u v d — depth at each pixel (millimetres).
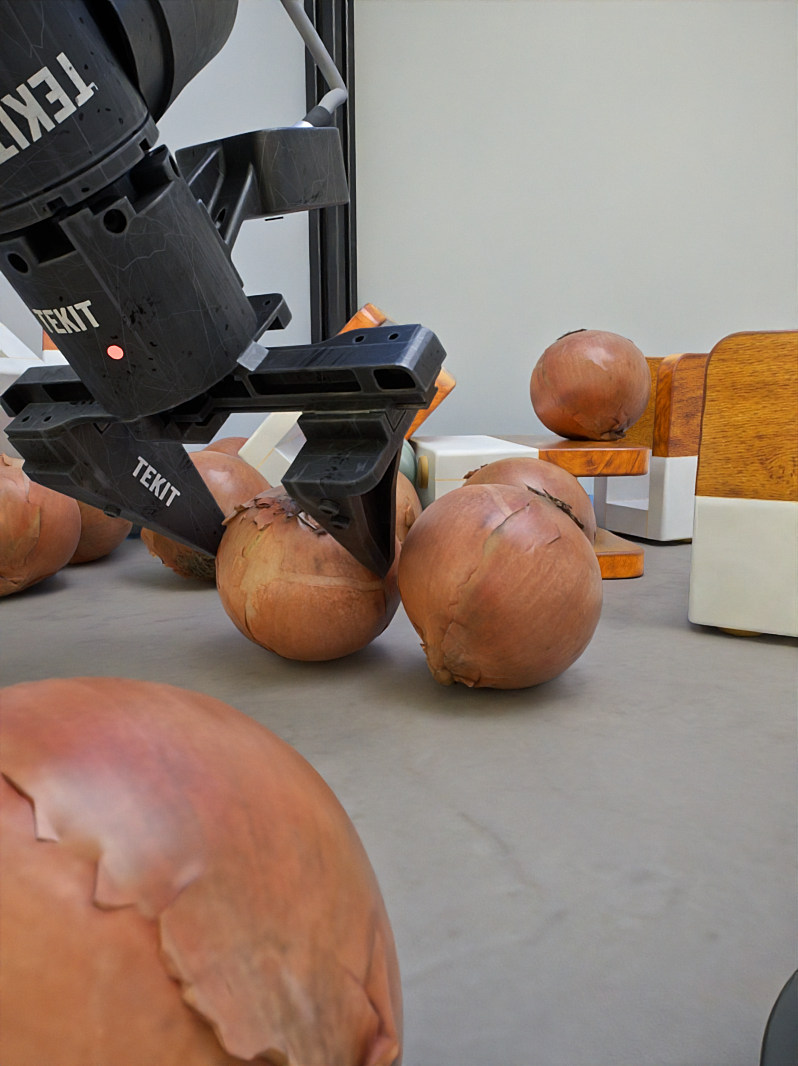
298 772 92
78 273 212
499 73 827
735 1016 143
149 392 238
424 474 470
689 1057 134
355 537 264
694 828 204
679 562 514
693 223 757
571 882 182
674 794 221
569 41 788
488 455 447
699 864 189
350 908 85
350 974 81
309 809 88
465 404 903
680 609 405
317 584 296
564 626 266
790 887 180
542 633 263
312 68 890
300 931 77
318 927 80
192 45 234
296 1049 71
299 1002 73
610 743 253
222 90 794
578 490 394
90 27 196
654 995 148
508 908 173
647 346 794
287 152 267
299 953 76
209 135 784
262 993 71
